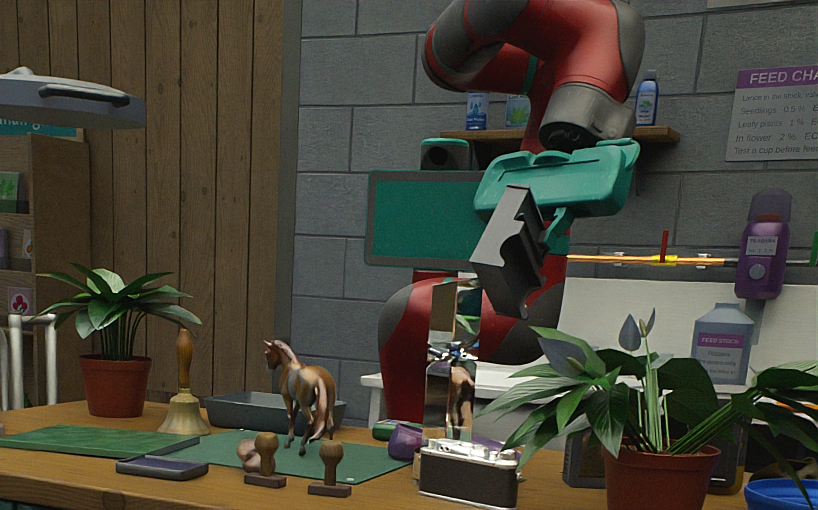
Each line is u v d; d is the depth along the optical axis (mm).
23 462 1464
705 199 3409
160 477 1401
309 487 1354
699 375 1342
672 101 3406
